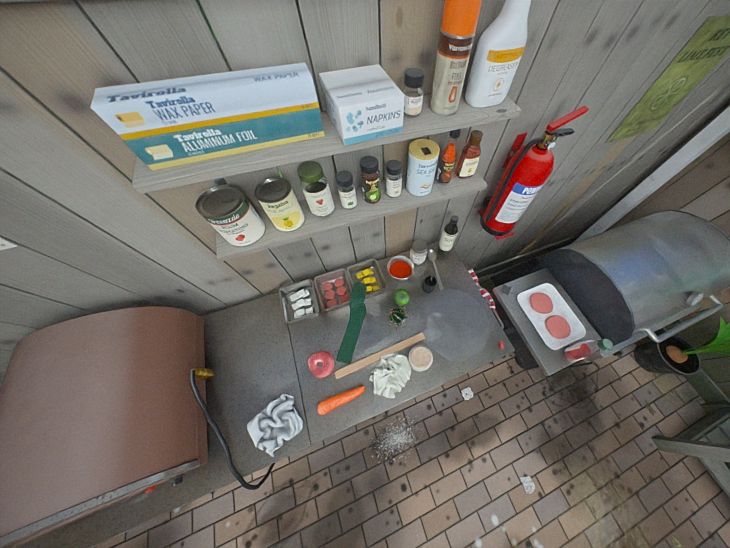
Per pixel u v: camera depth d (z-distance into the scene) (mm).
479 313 1036
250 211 608
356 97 456
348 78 489
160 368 710
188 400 737
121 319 721
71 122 424
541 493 1432
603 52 719
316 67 490
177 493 721
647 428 1622
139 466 588
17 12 322
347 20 450
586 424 1614
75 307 757
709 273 998
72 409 596
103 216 569
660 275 956
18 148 425
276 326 968
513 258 2045
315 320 988
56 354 648
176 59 409
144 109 373
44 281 647
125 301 813
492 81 549
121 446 590
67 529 674
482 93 567
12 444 559
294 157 489
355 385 883
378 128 503
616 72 800
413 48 527
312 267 1058
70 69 377
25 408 591
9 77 363
